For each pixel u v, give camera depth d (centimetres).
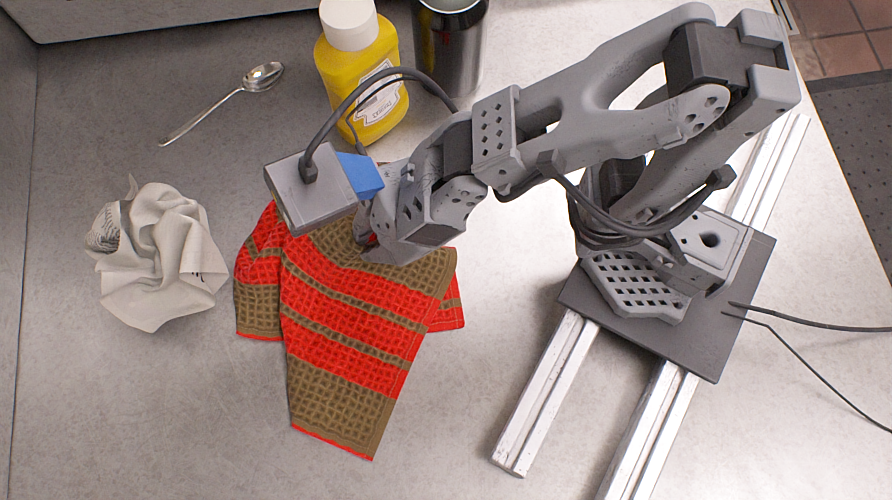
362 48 47.8
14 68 57.8
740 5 64.6
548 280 54.4
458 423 50.2
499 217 56.4
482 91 61.0
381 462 49.2
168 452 49.5
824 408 50.6
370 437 49.6
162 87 61.2
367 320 52.1
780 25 29.4
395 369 51.5
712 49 28.4
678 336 49.0
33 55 61.3
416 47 55.5
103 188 57.4
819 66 169.8
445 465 49.1
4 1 55.2
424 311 52.8
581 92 32.0
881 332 52.8
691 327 49.2
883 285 54.2
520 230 56.0
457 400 50.9
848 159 158.8
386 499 48.3
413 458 49.3
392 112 57.1
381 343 51.9
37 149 58.8
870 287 54.2
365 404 50.5
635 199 36.7
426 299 53.0
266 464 49.2
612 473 46.6
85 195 57.2
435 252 52.6
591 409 50.6
